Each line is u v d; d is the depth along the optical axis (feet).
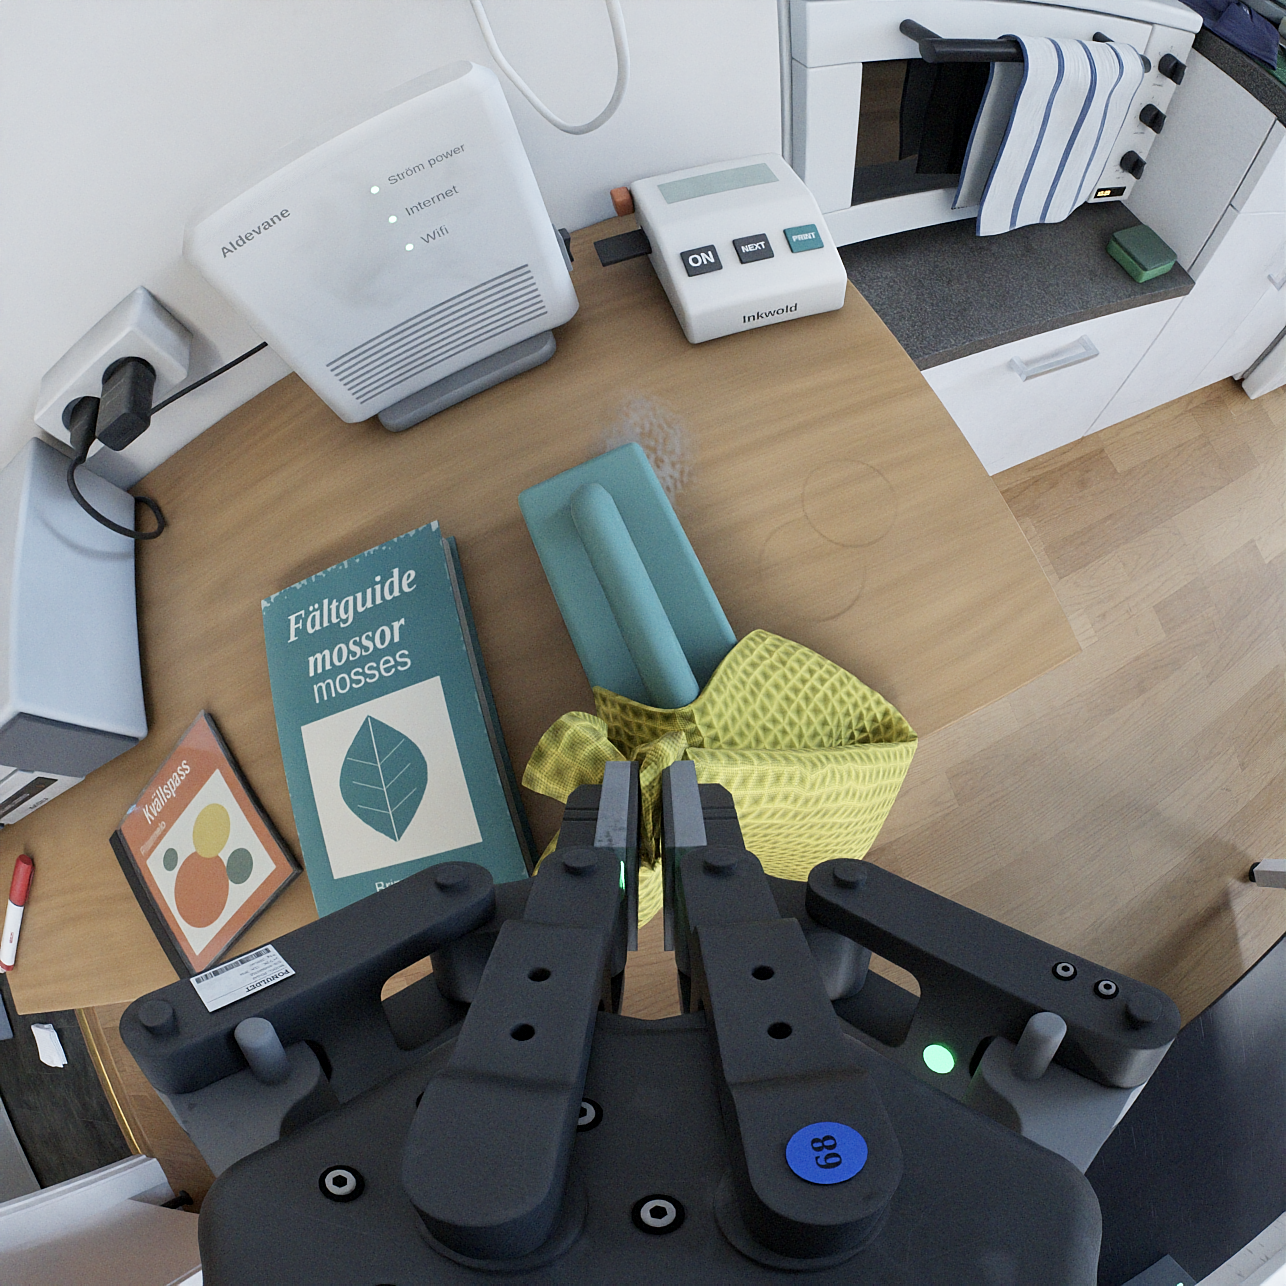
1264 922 2.537
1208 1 0.873
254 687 1.178
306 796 1.021
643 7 0.834
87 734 0.997
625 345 1.230
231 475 1.331
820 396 1.140
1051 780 3.117
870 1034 0.257
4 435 1.012
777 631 1.048
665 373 1.199
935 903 0.260
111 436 0.959
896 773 0.812
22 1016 3.707
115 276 0.891
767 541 1.087
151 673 1.239
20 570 0.892
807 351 1.168
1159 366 2.552
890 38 1.096
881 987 0.289
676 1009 3.151
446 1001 0.288
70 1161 3.229
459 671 1.030
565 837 0.366
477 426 1.235
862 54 1.148
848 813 0.728
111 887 1.131
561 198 1.273
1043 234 1.915
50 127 0.510
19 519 0.916
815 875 0.293
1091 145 1.273
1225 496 3.265
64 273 0.798
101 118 0.570
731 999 0.195
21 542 0.908
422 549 1.095
